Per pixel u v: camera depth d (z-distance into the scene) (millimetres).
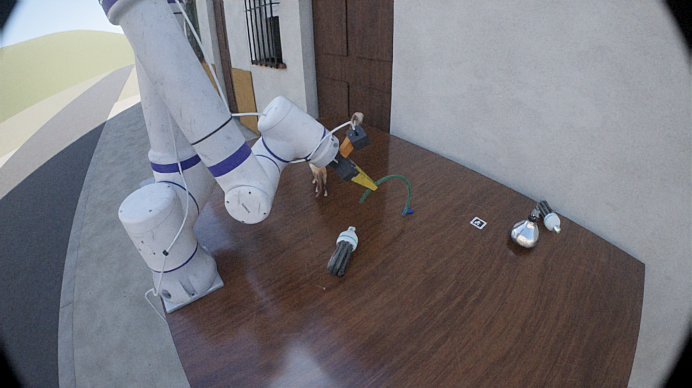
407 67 1324
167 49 372
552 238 796
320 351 559
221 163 492
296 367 526
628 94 576
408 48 1265
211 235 881
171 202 558
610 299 554
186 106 424
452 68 1127
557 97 806
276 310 650
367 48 1614
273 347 566
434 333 580
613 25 521
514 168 1074
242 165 514
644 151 587
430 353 539
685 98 399
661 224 578
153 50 361
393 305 655
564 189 908
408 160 1267
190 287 648
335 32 1772
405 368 516
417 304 652
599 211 800
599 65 626
